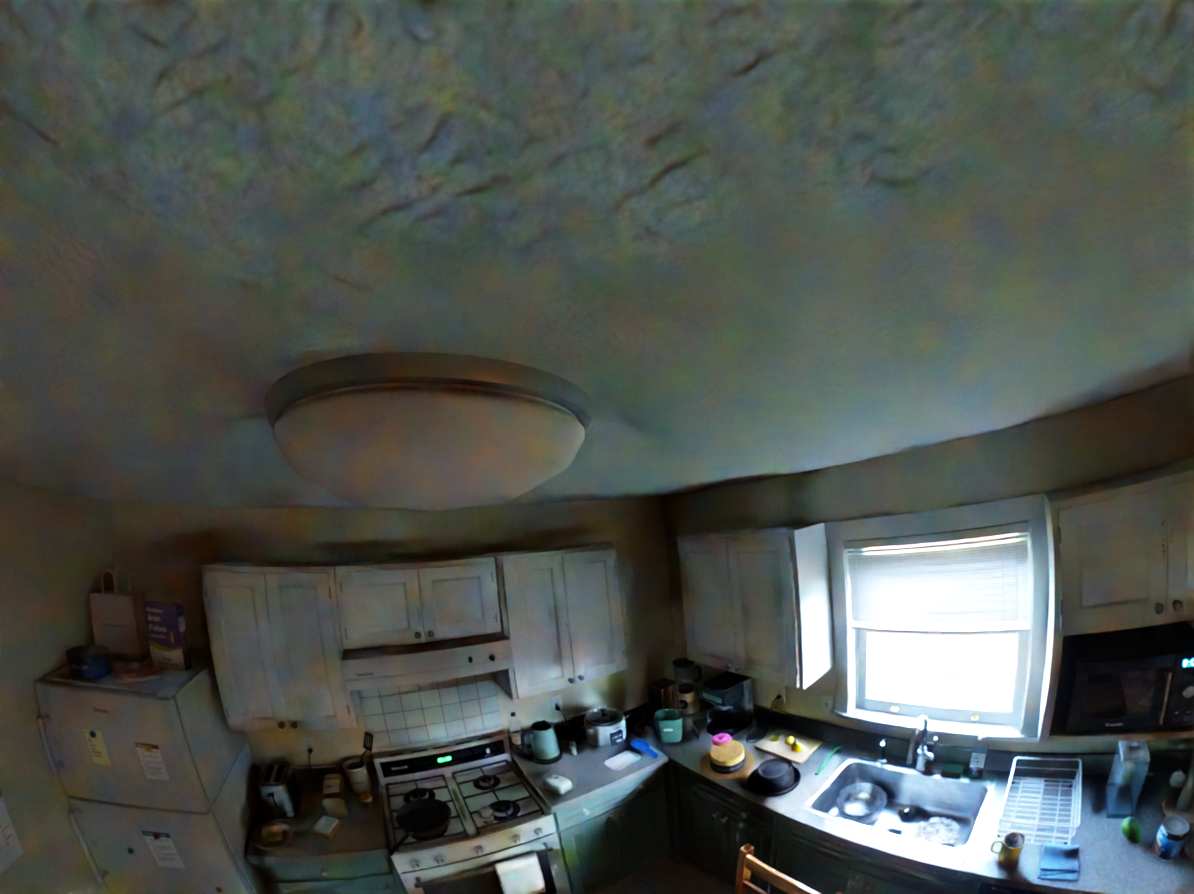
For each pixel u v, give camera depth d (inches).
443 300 7.27
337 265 5.44
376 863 33.30
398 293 6.71
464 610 64.98
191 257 3.79
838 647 63.62
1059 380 16.89
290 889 22.54
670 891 51.45
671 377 13.44
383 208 4.54
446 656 56.71
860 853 31.54
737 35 2.65
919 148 3.78
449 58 2.64
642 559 104.24
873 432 31.05
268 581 46.64
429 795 53.01
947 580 48.79
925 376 15.17
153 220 2.70
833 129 3.79
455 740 65.52
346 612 53.19
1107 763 16.45
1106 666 18.15
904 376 15.04
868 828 33.67
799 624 60.51
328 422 9.11
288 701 42.78
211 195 2.99
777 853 43.35
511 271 6.71
